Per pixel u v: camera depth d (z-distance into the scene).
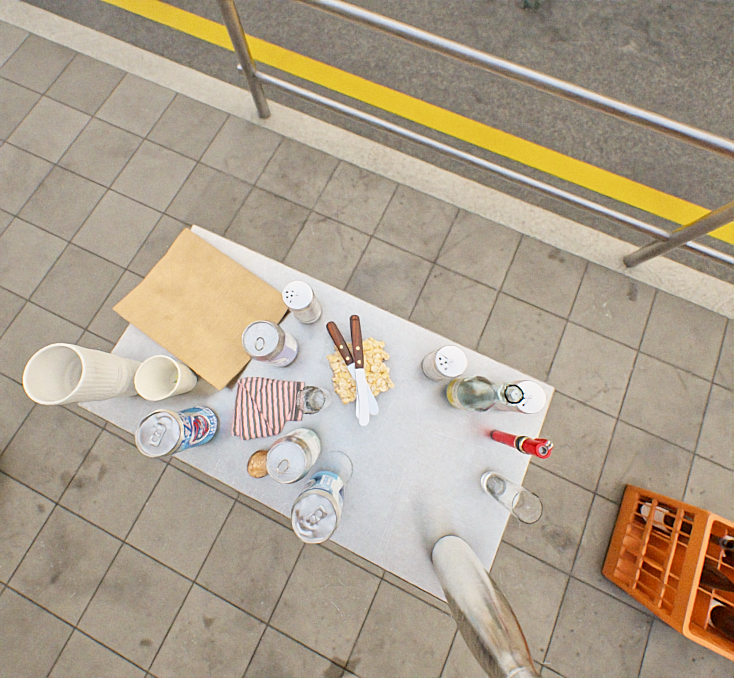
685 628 0.765
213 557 1.043
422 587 0.480
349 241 1.273
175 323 0.557
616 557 0.995
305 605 1.013
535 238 1.271
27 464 1.105
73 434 1.125
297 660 0.983
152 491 1.085
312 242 1.273
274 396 0.532
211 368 0.531
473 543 0.492
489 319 1.203
